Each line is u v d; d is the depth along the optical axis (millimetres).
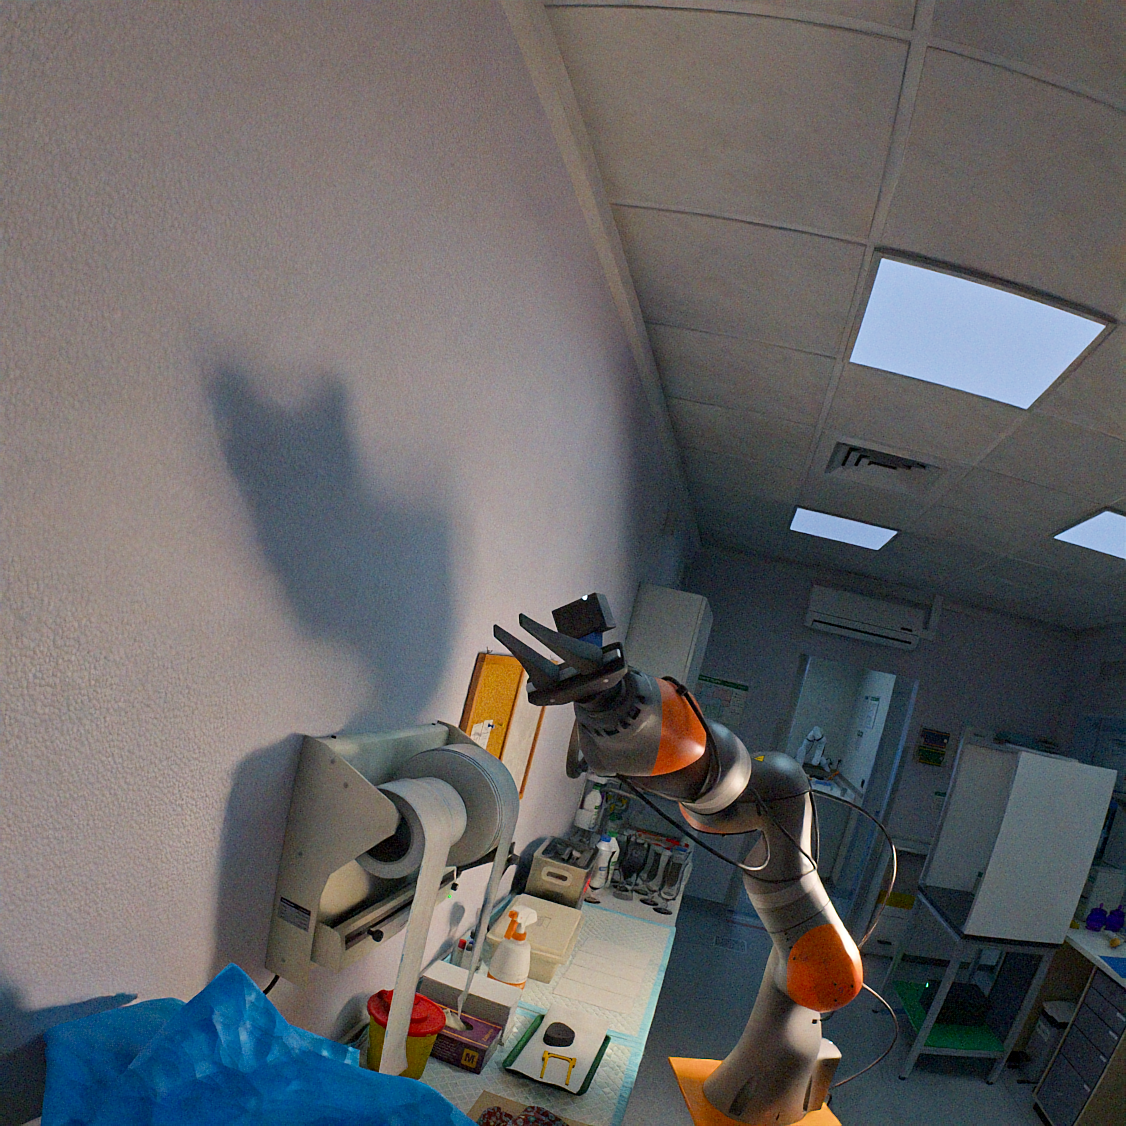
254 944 787
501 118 934
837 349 1859
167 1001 548
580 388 1657
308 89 551
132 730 552
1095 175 840
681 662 3057
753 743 5111
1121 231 931
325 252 671
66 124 329
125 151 391
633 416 2277
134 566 529
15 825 415
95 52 320
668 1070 2612
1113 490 2047
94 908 506
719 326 1946
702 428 2885
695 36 901
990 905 2679
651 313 1983
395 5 611
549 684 822
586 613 901
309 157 594
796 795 1160
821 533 4075
